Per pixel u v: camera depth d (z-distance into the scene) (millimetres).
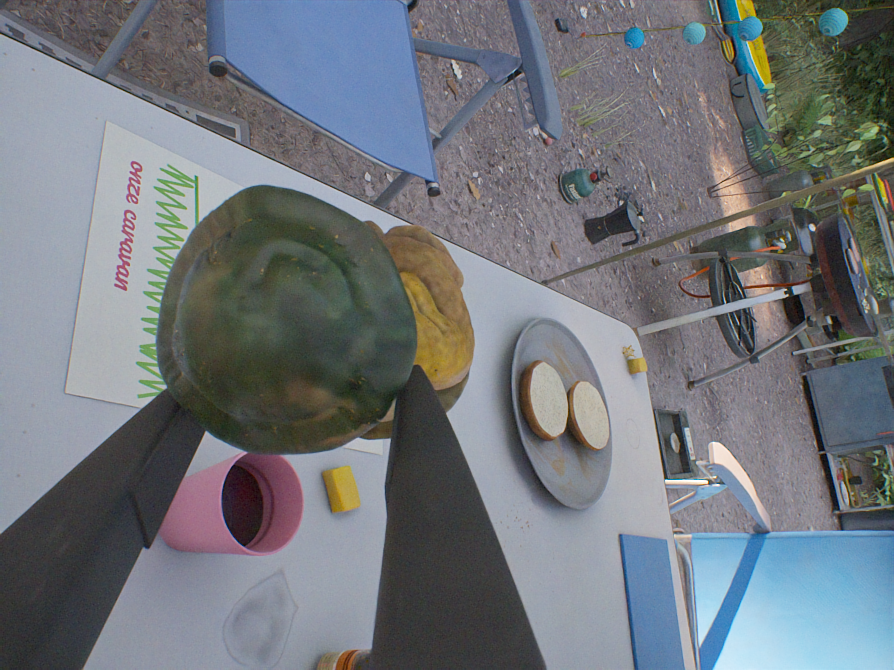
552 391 942
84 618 127
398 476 145
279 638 560
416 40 1530
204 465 546
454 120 1410
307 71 1178
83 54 1344
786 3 8173
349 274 155
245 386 145
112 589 137
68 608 122
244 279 143
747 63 6529
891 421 5126
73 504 141
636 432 1182
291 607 576
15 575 124
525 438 902
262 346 142
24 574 124
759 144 5989
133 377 518
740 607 1837
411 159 1301
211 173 620
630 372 1221
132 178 558
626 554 1035
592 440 983
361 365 155
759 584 1848
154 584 494
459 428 808
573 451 991
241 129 1610
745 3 7132
